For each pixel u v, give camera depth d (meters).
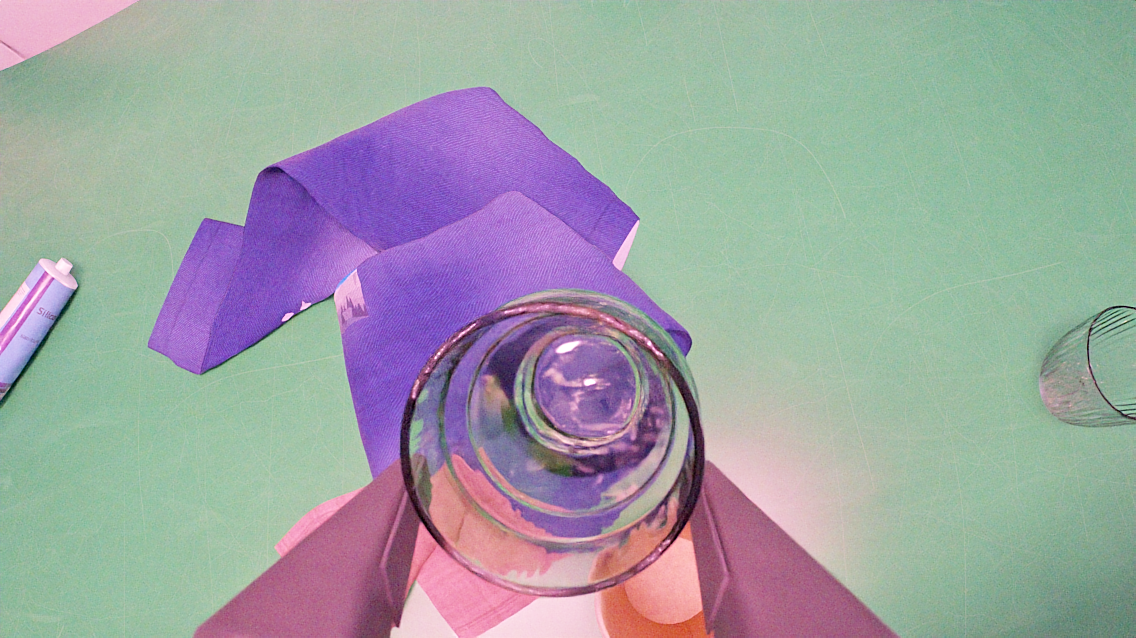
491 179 0.500
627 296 0.430
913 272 0.449
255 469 0.446
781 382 0.434
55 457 0.464
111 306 0.507
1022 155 0.473
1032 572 0.366
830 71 0.513
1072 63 0.502
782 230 0.469
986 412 0.409
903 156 0.481
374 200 0.484
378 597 0.115
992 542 0.378
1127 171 0.459
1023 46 0.513
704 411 0.433
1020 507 0.383
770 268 0.461
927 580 0.377
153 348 0.485
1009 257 0.445
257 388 0.467
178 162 0.550
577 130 0.512
